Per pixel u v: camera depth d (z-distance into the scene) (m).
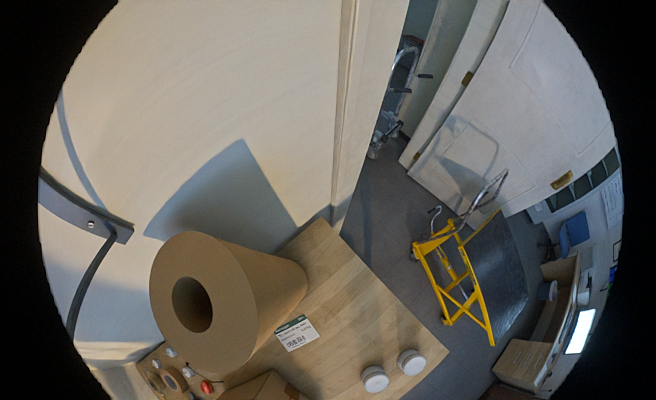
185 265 0.110
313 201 0.410
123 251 0.095
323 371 0.339
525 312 0.992
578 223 0.650
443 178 1.258
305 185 0.317
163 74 0.053
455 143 0.951
